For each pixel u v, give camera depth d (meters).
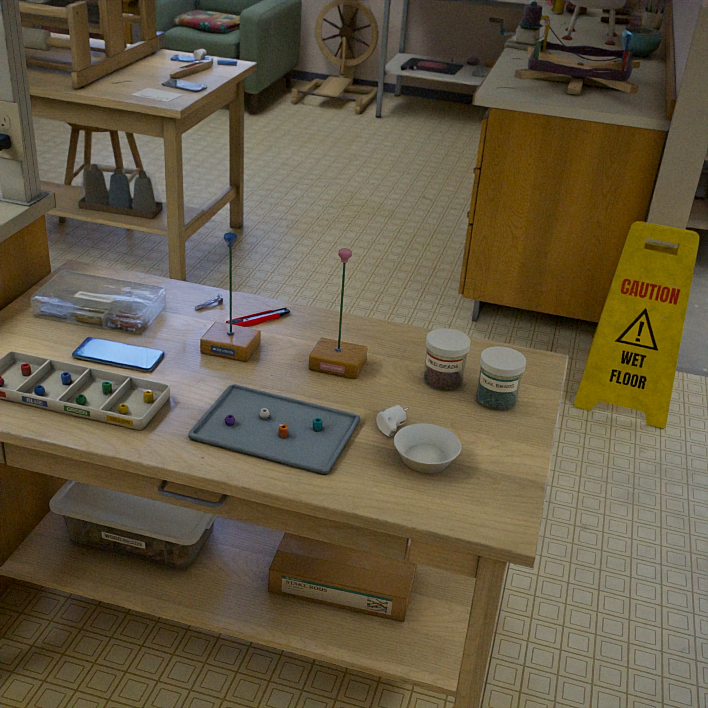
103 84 3.501
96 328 1.939
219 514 1.645
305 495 1.526
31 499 2.322
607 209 3.267
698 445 3.011
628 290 3.012
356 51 6.215
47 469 1.708
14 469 2.218
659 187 3.120
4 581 2.277
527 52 3.574
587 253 3.363
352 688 2.113
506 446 1.677
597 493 2.767
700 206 4.274
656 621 2.349
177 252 3.631
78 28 3.347
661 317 2.999
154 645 2.181
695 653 2.270
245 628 1.958
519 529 1.489
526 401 1.807
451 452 1.626
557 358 1.955
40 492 2.358
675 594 2.434
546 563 2.499
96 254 3.912
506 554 1.451
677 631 2.325
